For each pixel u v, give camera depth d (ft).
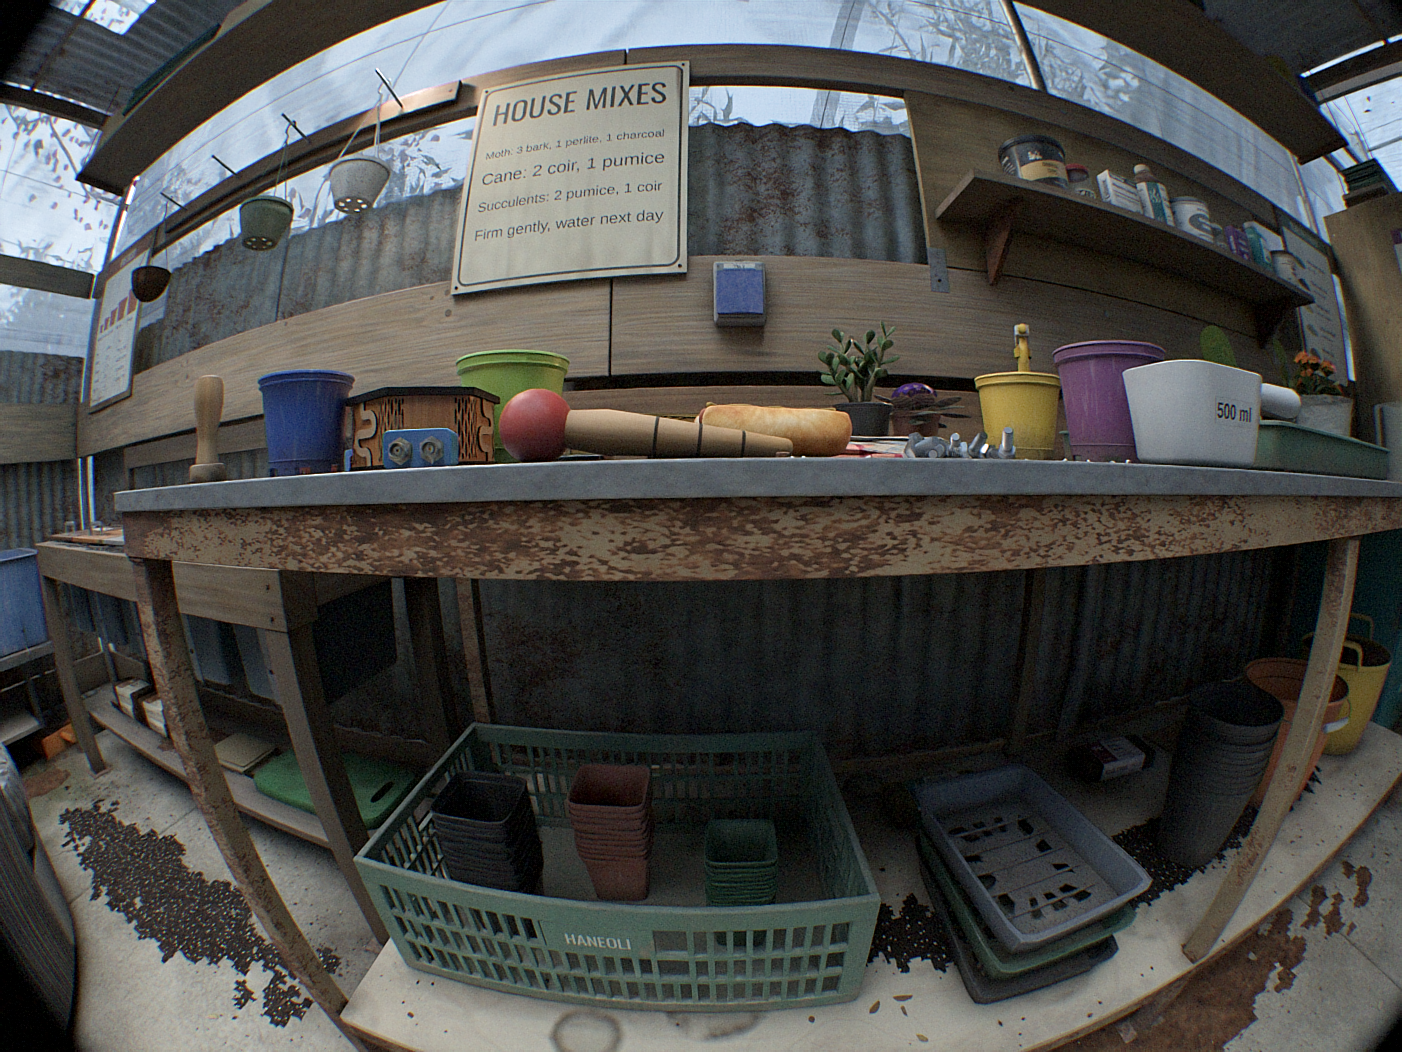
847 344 2.424
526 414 0.906
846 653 3.758
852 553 0.822
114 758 2.373
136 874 1.343
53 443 2.703
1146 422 0.956
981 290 3.166
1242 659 3.836
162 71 1.585
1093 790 2.653
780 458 0.792
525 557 0.821
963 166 3.074
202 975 1.004
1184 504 0.817
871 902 1.411
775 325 3.194
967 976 1.434
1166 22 1.997
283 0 1.685
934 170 3.081
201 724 0.973
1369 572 2.235
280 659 1.798
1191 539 0.824
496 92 2.949
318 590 2.034
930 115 3.032
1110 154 3.026
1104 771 2.710
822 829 2.313
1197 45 2.046
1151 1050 0.920
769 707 3.814
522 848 1.799
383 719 3.798
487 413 1.310
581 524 0.816
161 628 0.879
